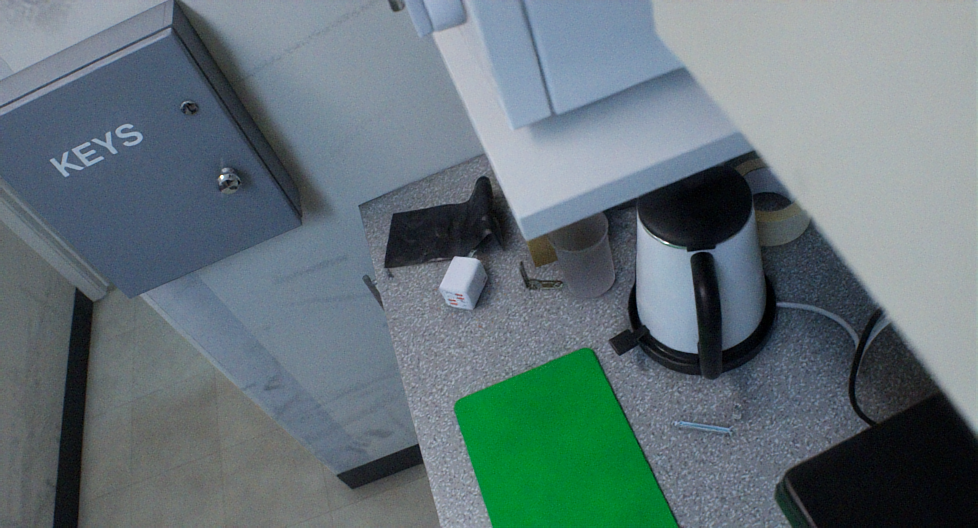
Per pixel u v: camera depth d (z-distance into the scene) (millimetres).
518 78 470
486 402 922
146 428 2212
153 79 854
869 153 201
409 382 974
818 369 835
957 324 189
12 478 1880
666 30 327
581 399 891
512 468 860
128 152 915
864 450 453
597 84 490
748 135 285
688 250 722
